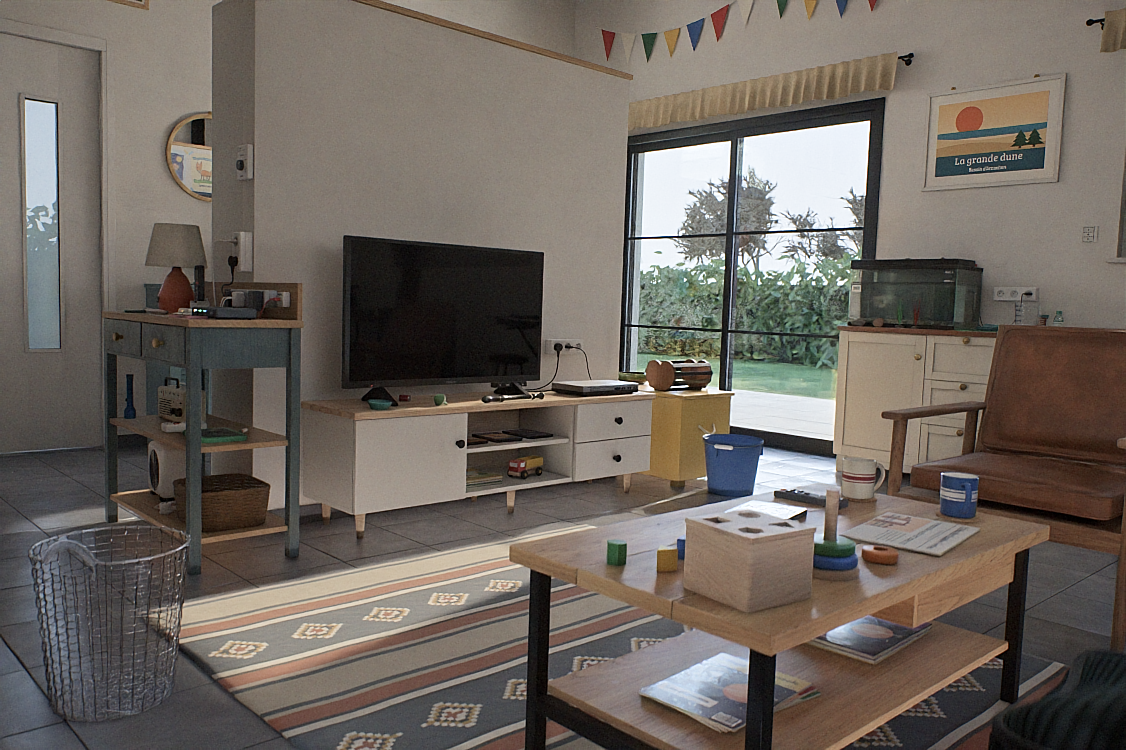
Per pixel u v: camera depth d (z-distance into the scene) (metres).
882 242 5.274
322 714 1.893
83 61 4.783
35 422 4.770
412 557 3.087
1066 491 2.472
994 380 3.143
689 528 1.481
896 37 5.173
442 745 1.783
